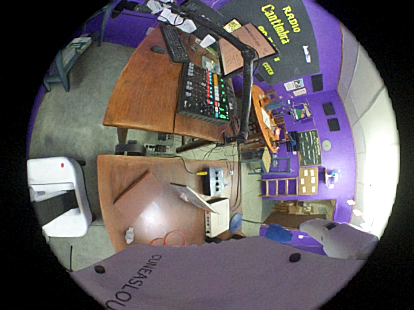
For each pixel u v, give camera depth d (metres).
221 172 0.537
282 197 2.348
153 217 0.330
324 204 2.914
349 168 1.155
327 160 1.608
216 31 0.265
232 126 0.709
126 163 0.296
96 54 0.418
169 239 0.350
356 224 0.575
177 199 0.411
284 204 3.833
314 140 1.848
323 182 1.640
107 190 0.236
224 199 0.533
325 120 1.612
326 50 0.516
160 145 1.030
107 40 0.423
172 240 0.358
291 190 2.205
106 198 0.228
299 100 2.056
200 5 0.319
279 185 2.447
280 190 2.412
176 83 0.454
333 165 1.487
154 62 0.365
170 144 1.198
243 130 0.584
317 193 1.713
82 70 0.360
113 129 0.763
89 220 0.337
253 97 1.137
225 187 0.615
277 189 2.312
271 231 0.414
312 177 1.849
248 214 2.217
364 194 0.593
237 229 0.633
